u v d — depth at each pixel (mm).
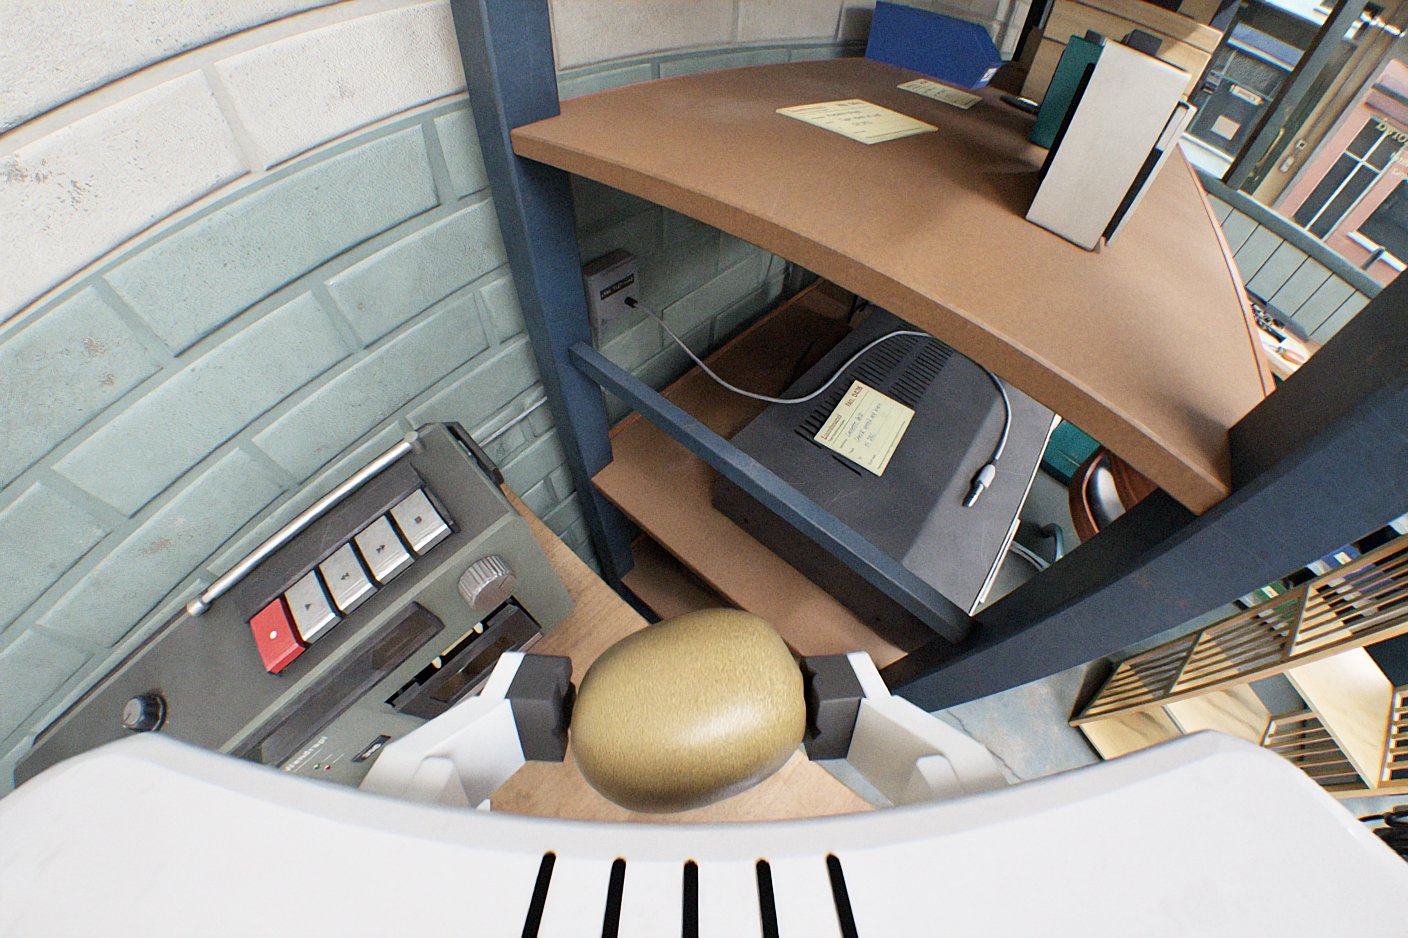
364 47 193
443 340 377
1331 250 812
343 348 305
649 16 312
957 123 314
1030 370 140
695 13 339
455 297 364
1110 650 174
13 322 124
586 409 476
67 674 206
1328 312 881
